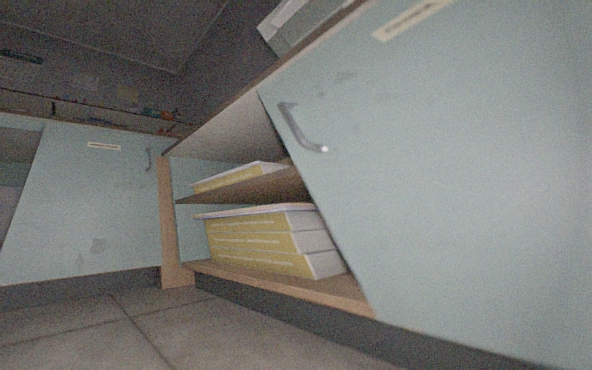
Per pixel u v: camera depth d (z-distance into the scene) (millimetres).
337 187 281
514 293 161
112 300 540
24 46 1796
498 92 184
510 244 166
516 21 183
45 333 378
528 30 177
